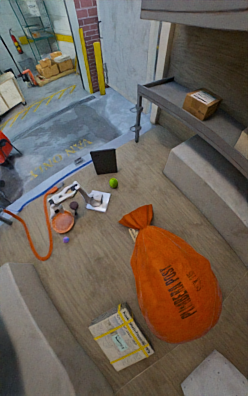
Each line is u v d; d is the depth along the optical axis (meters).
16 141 2.134
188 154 0.801
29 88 3.075
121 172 1.063
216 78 0.606
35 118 2.362
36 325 0.484
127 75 1.189
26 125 2.298
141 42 0.787
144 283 0.604
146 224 0.802
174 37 0.608
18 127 2.303
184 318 0.487
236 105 0.616
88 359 0.567
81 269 0.807
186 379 0.523
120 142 1.185
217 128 0.631
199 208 0.903
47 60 2.628
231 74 0.528
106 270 0.801
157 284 0.571
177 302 0.510
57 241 0.877
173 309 0.509
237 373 0.433
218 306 0.516
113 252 0.841
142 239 0.743
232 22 0.281
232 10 0.275
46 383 0.386
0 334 0.450
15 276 0.589
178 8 0.337
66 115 2.308
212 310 0.497
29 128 2.242
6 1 2.752
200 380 0.485
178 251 0.633
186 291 0.525
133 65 1.031
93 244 0.864
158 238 0.706
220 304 0.529
